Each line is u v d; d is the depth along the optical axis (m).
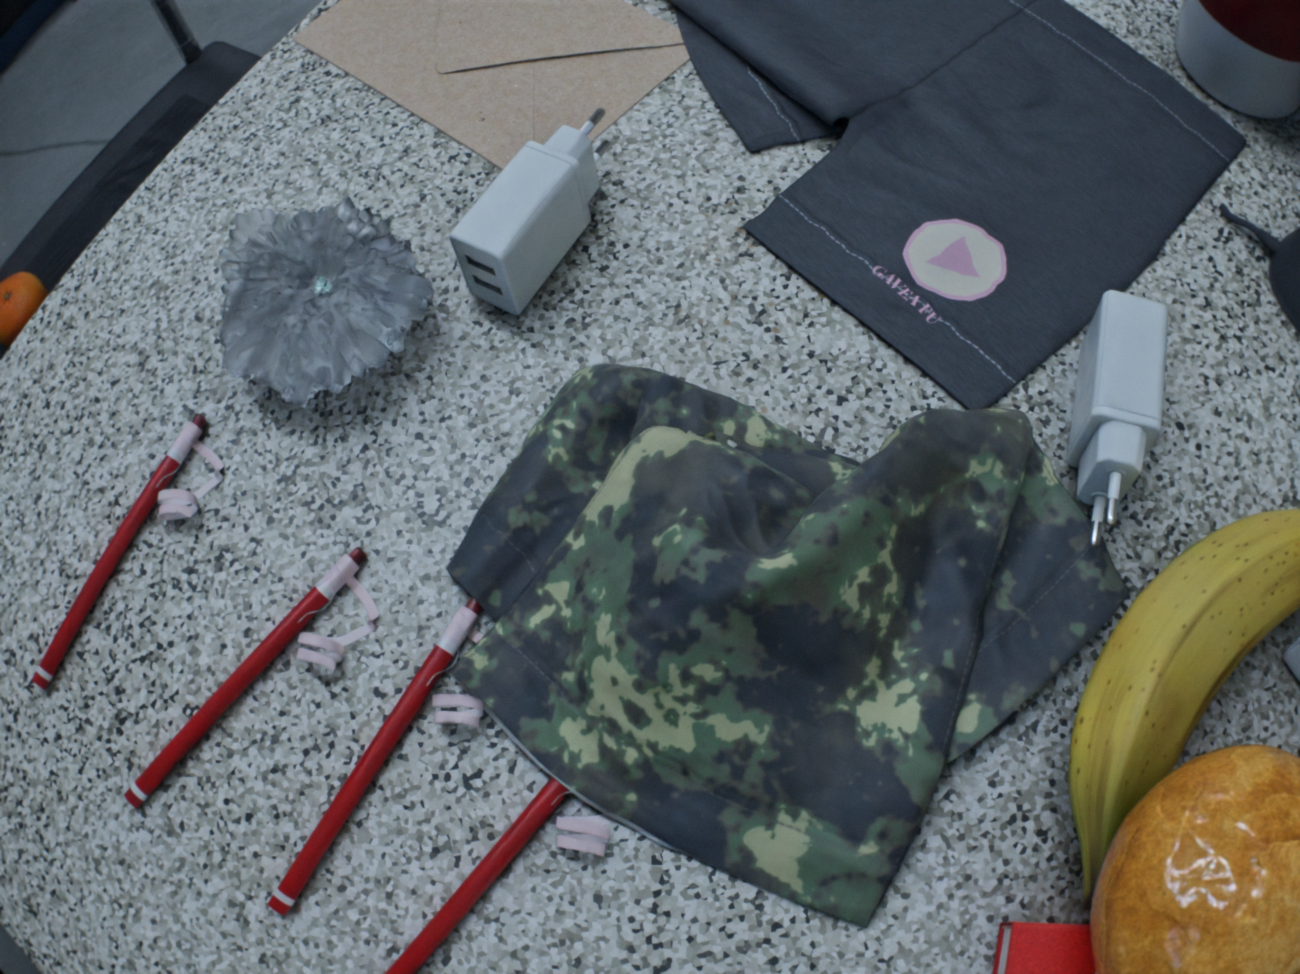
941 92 0.452
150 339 0.428
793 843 0.324
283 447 0.401
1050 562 0.360
